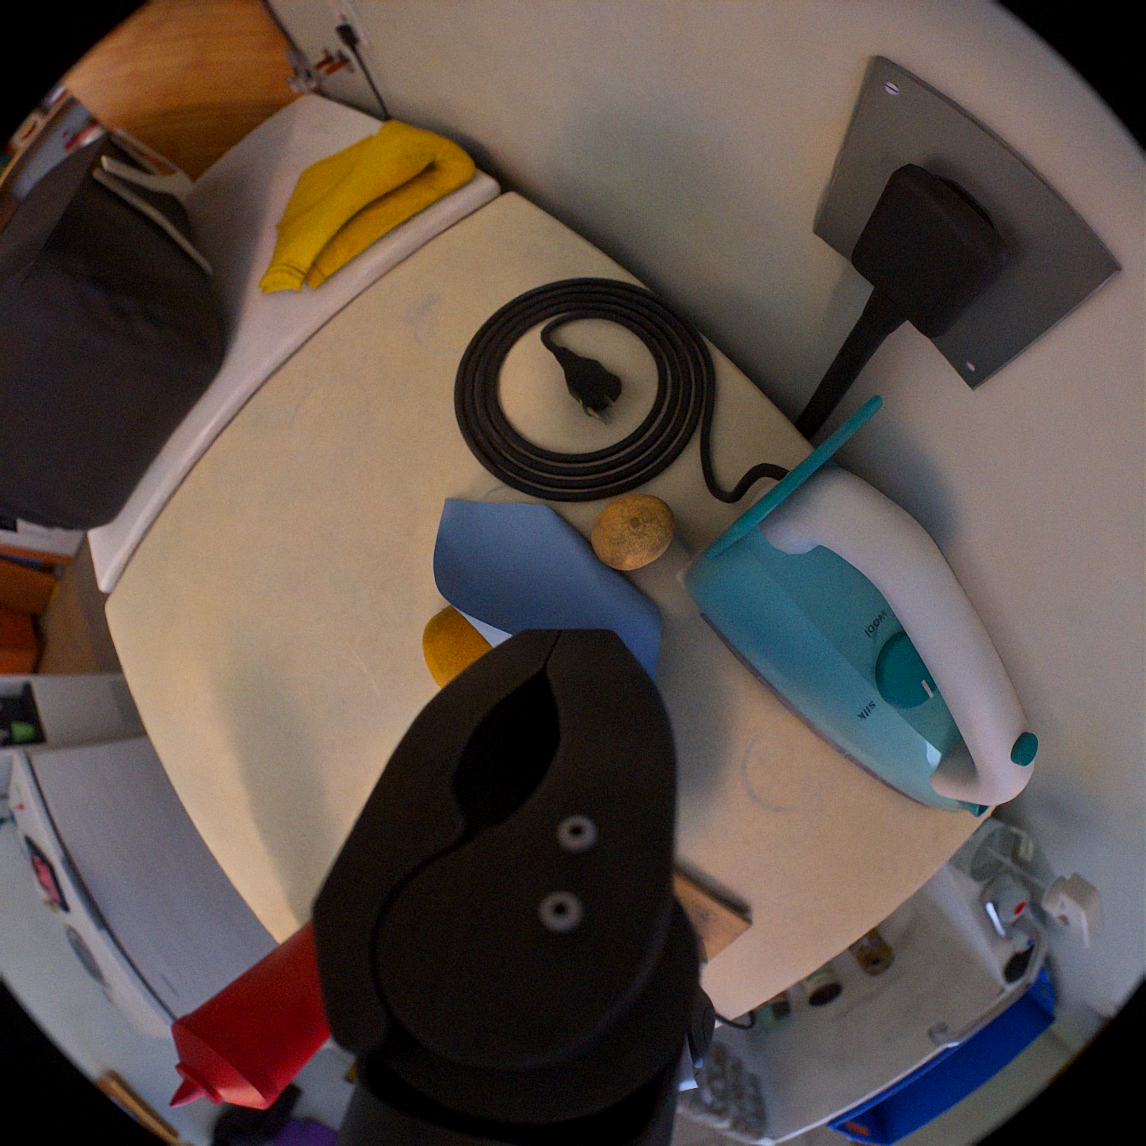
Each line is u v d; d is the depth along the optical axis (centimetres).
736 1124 29.4
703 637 27.9
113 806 82.8
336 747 29.9
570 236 32.4
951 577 13.2
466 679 12.0
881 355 21.8
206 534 33.5
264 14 24.6
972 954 35.8
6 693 74.0
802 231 19.7
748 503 28.5
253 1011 14.9
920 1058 27.0
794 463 28.4
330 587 31.2
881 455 28.1
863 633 19.9
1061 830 23.7
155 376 28.6
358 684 30.2
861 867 24.5
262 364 35.1
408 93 35.9
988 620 26.2
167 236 28.2
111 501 33.2
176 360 29.5
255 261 37.5
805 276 22.4
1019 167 6.3
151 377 28.2
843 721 21.5
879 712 19.6
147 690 32.9
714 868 26.0
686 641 28.0
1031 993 32.8
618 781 8.4
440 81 29.9
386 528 31.2
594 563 27.6
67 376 20.1
